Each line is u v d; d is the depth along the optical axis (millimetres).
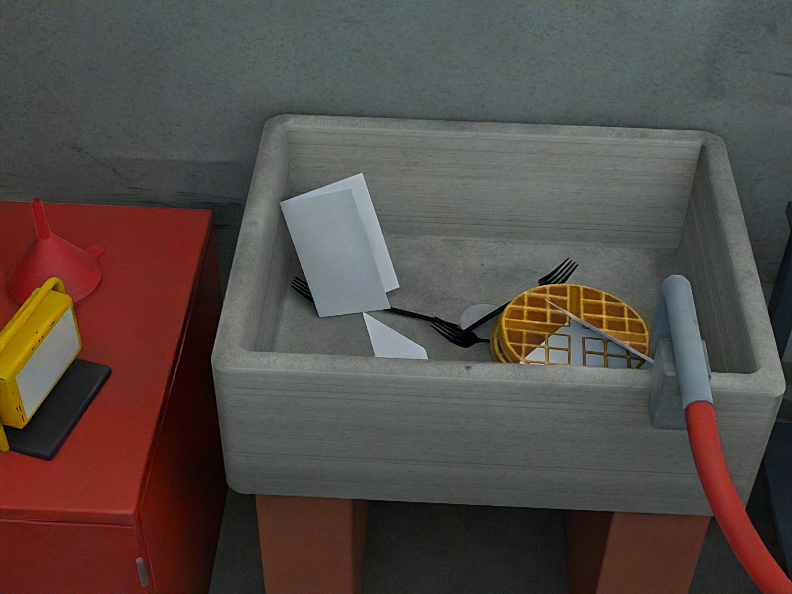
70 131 1554
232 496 1837
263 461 1270
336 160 1511
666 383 1120
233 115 1526
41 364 1276
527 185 1522
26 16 1445
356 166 1515
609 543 1394
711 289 1383
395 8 1414
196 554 1604
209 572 1710
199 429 1586
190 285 1499
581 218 1554
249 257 1294
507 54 1448
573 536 1692
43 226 1434
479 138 1478
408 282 1523
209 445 1665
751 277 1283
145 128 1546
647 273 1543
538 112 1501
